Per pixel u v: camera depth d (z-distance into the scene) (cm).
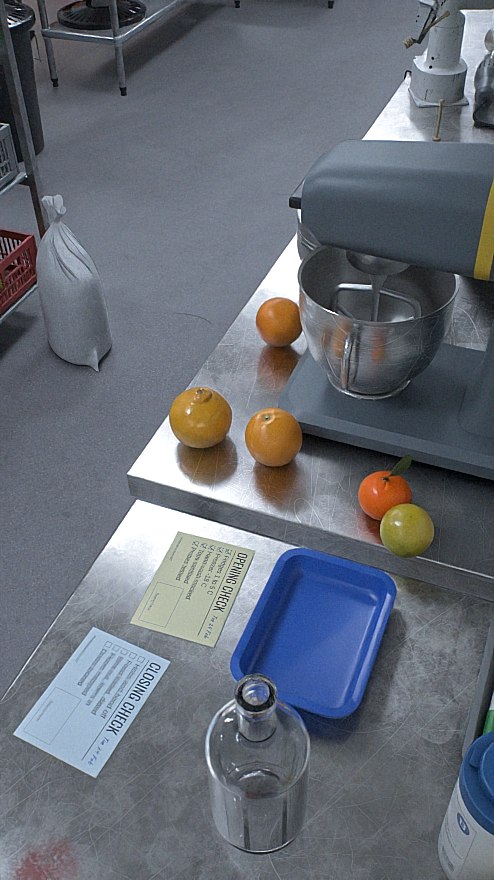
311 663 92.1
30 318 301.2
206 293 309.8
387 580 96.7
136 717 88.3
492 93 197.8
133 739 86.5
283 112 431.2
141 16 452.4
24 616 206.6
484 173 92.9
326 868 76.8
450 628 95.2
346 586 99.4
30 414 262.4
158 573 102.1
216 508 112.2
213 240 338.0
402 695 89.3
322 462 115.5
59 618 97.8
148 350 285.1
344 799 81.4
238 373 130.4
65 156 400.1
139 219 352.5
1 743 86.6
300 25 532.4
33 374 277.3
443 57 199.0
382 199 96.3
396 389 118.9
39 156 400.9
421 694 89.3
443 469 113.8
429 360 112.8
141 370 277.1
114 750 85.7
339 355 109.4
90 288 260.9
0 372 278.6
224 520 113.3
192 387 128.2
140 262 327.2
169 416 116.3
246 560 103.1
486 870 69.4
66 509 232.4
